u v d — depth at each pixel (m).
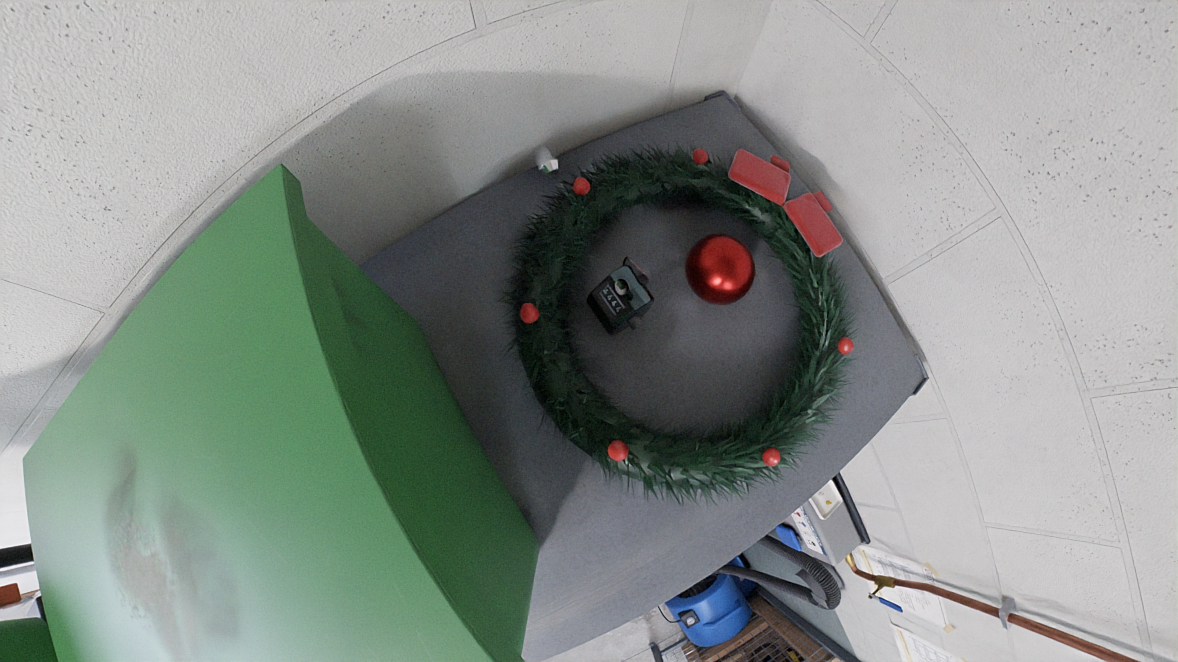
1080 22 0.071
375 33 0.176
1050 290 0.174
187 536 0.104
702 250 0.319
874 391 0.344
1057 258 0.158
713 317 0.361
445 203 0.383
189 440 0.116
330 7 0.140
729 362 0.351
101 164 0.100
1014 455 0.251
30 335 0.110
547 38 0.255
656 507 0.320
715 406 0.341
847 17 0.234
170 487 0.109
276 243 0.139
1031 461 0.226
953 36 0.156
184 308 0.132
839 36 0.258
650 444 0.293
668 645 1.801
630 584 0.302
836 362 0.309
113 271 0.151
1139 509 0.106
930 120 0.226
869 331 0.360
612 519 0.317
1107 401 0.134
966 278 0.268
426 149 0.301
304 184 0.247
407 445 0.170
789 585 1.042
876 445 0.527
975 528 0.327
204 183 0.174
